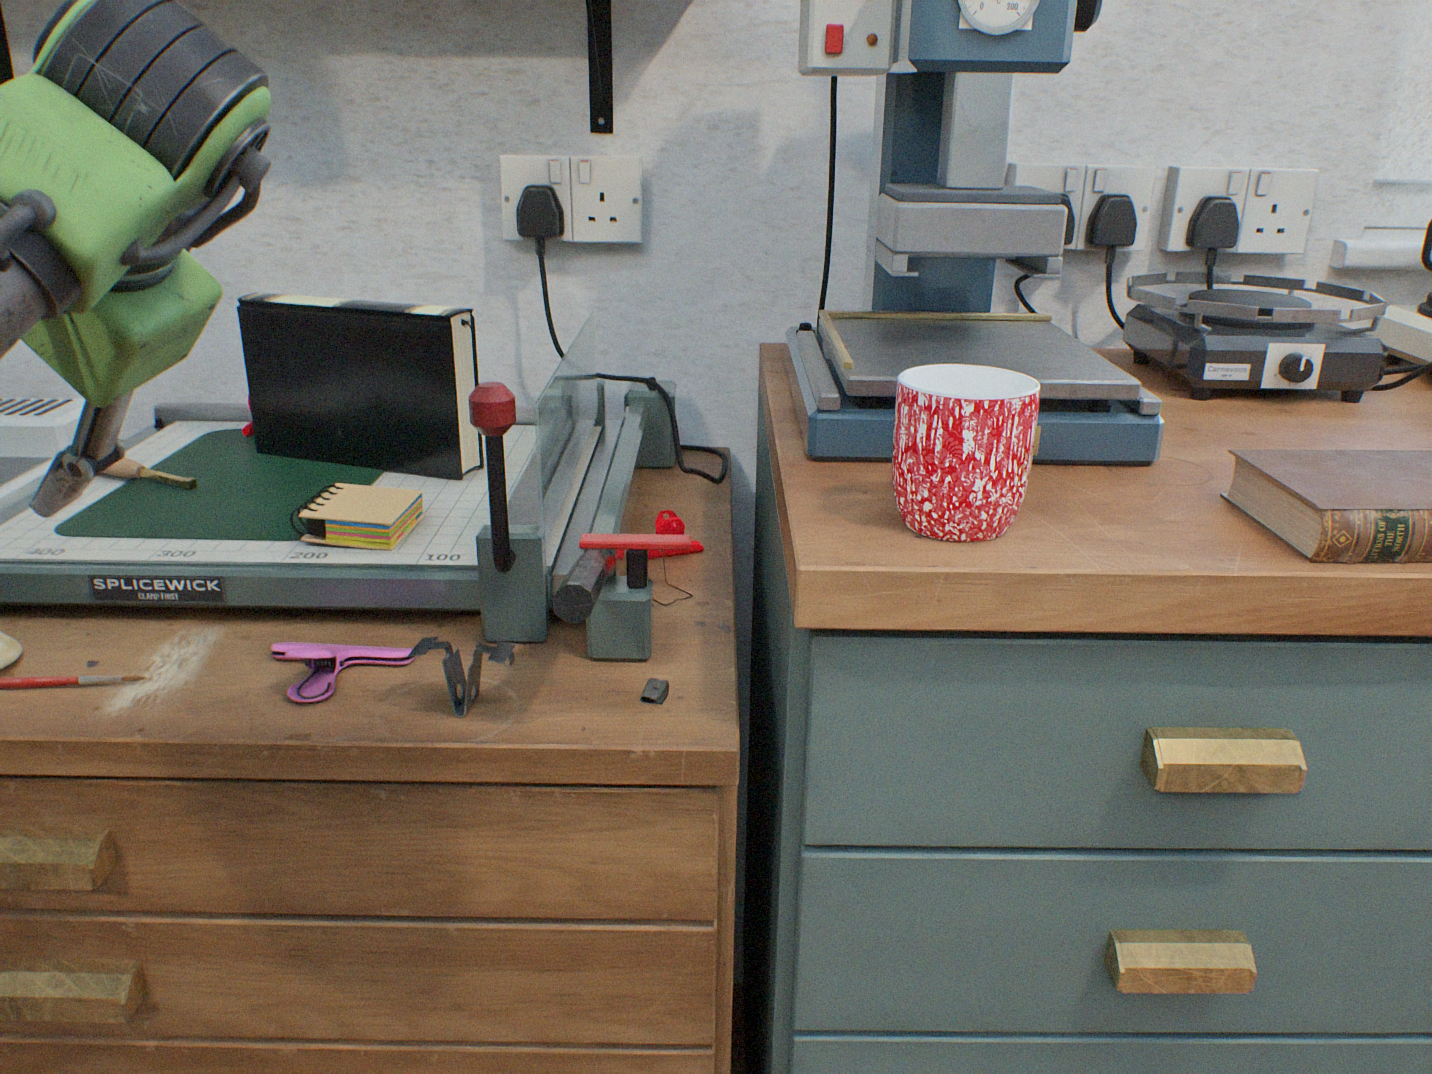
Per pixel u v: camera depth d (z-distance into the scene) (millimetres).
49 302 388
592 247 1203
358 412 1010
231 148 420
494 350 1243
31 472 992
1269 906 736
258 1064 787
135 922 742
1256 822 712
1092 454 812
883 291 1012
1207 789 671
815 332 1075
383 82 1143
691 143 1164
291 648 767
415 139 1163
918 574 634
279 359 1019
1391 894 733
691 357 1246
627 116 1155
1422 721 685
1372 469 708
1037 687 676
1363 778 700
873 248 1018
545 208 1131
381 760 679
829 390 807
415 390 982
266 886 731
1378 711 682
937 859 722
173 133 402
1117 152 1166
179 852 721
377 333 975
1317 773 699
